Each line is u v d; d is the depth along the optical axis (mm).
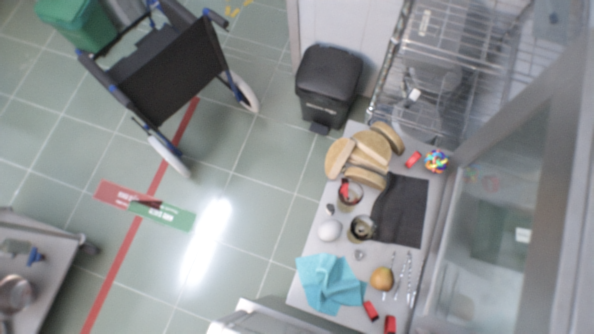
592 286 446
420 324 909
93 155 2178
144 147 2186
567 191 493
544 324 450
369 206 1117
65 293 1940
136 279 1955
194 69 1581
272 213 2047
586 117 517
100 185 2119
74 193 2109
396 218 1097
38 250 1825
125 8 2284
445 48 1200
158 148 1853
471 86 1685
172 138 2199
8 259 1814
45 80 2346
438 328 786
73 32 2135
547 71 667
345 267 1063
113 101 2285
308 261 1071
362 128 1196
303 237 2003
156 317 1895
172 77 1506
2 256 1807
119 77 1779
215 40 1529
